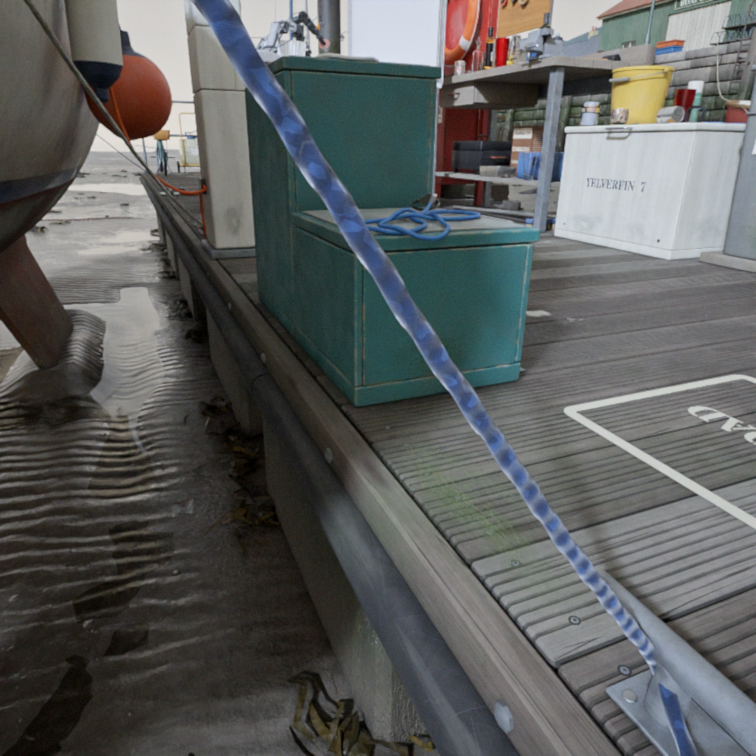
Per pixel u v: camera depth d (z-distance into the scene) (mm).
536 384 1118
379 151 1266
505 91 3568
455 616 581
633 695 476
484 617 563
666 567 632
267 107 240
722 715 399
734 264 2230
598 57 3249
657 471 821
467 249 980
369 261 274
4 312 3195
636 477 805
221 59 2084
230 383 3112
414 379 1033
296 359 1234
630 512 733
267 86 235
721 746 437
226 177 2230
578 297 1777
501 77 3303
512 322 1073
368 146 1252
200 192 2232
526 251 1032
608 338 1393
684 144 2250
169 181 6953
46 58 1686
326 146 1217
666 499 758
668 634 451
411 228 978
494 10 4046
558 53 2872
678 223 2338
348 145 1235
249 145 1526
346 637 1520
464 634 568
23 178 1950
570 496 759
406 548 681
